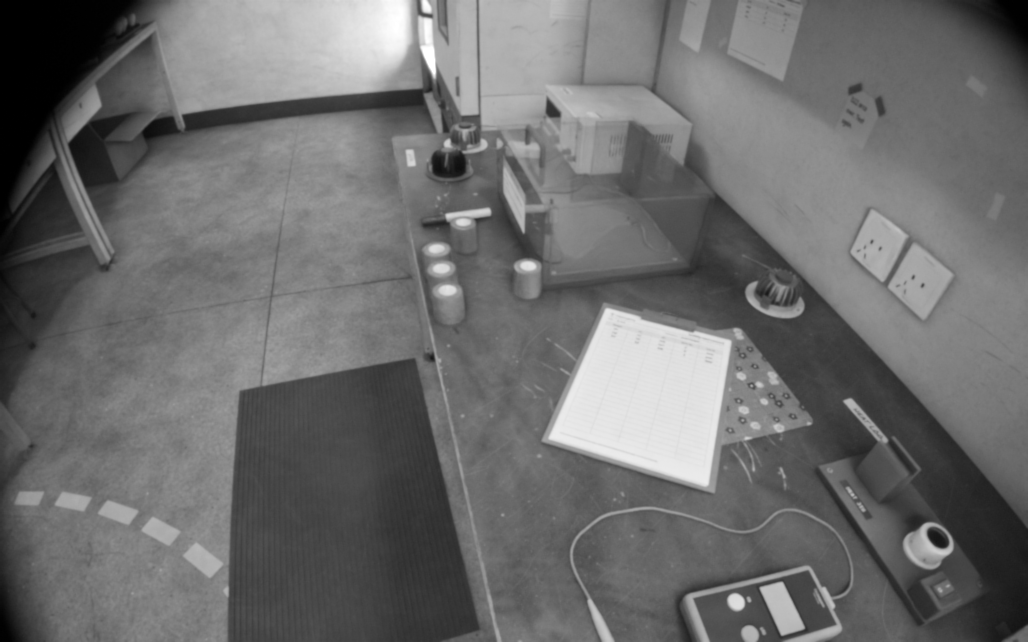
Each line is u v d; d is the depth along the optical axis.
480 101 1.391
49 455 1.445
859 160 0.807
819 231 0.929
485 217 1.049
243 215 2.434
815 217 0.931
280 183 2.671
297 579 1.283
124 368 1.713
